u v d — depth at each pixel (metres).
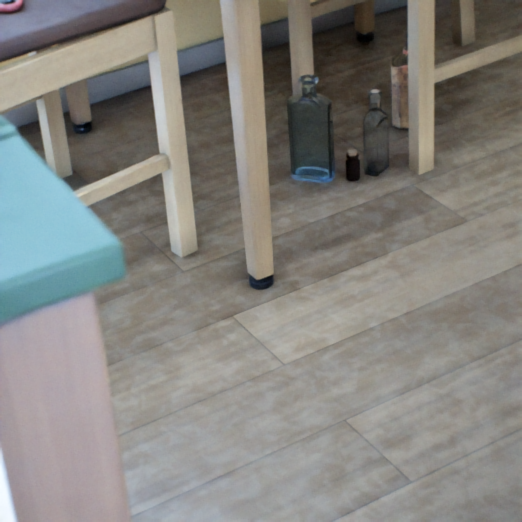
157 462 1.777
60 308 0.330
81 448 0.353
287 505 1.693
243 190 2.013
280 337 1.990
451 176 2.350
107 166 2.463
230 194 2.349
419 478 1.719
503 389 1.856
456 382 1.875
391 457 1.755
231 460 1.771
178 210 2.143
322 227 2.238
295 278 2.117
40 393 0.339
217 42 2.774
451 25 2.885
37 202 0.343
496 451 1.751
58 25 1.883
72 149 2.528
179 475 1.753
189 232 2.178
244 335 2.000
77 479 0.358
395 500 1.688
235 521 1.676
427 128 2.323
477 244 2.164
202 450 1.791
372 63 2.753
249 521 1.674
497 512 1.659
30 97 1.882
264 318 2.033
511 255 2.131
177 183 2.119
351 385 1.885
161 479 1.749
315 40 2.867
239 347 1.976
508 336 1.955
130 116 2.626
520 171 2.349
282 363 1.938
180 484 1.739
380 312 2.026
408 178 2.354
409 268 2.120
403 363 1.919
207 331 2.015
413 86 2.283
